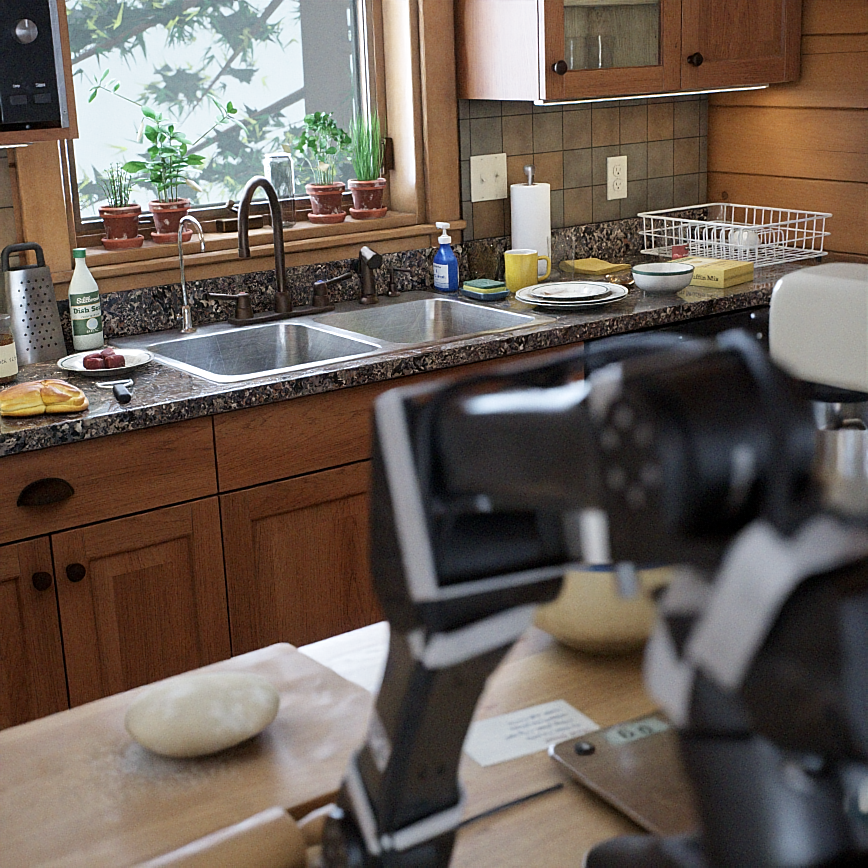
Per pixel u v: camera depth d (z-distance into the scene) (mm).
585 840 1143
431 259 3640
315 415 2812
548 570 738
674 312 3299
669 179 4080
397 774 794
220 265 3301
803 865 503
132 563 2648
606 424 521
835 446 1556
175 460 2653
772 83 3920
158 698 1255
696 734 523
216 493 2741
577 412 558
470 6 3499
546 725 1331
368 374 2838
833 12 3715
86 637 2618
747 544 447
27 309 2934
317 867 1120
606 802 1197
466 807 1198
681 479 493
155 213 3249
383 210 3560
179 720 1223
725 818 511
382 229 3552
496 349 3014
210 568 2742
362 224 3526
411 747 771
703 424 489
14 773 1237
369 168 3550
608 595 1387
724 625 469
